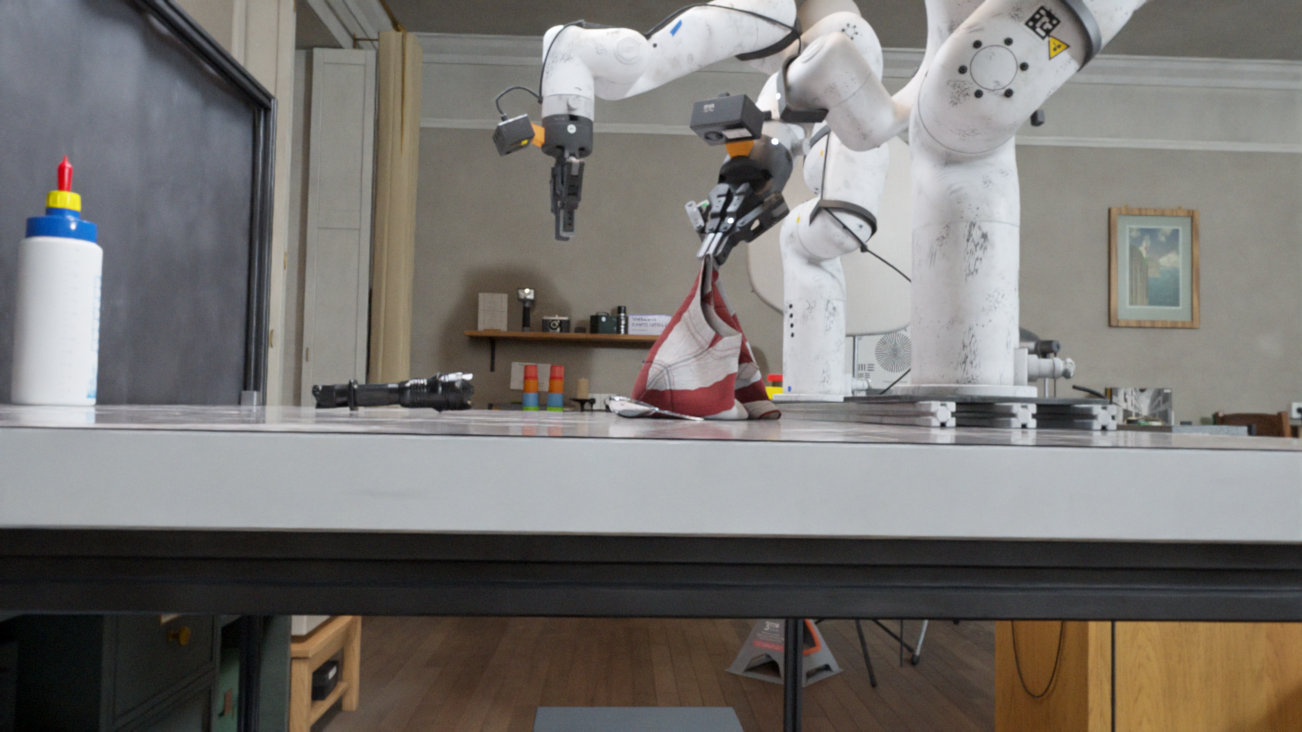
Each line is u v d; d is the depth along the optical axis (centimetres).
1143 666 181.5
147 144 146.9
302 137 444.6
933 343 86.0
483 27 504.4
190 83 160.3
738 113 100.8
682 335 96.2
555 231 140.8
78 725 149.7
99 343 132.2
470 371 517.3
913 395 79.4
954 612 35.5
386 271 433.9
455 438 33.7
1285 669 182.3
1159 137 534.9
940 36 105.3
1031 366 85.6
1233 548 36.2
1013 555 35.7
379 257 435.7
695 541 35.1
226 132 175.4
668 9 476.9
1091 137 532.1
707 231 103.9
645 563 35.0
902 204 318.6
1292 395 531.2
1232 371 530.7
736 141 105.4
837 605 35.3
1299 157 537.0
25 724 149.5
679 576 35.7
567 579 35.4
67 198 103.3
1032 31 77.9
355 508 33.4
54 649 150.1
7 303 111.9
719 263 101.9
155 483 33.0
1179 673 181.6
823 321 145.6
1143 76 532.9
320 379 435.5
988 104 78.5
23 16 114.0
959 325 84.7
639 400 94.6
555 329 502.7
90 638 150.3
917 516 34.6
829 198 139.6
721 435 38.9
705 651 364.7
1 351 111.0
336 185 439.5
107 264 133.6
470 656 350.7
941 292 85.7
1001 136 82.1
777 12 145.8
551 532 33.8
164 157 151.8
